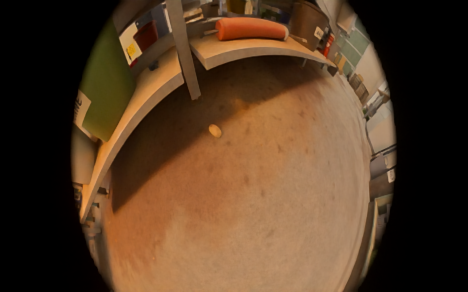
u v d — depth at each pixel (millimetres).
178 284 180
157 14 319
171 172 343
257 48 186
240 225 287
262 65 603
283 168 348
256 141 385
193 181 334
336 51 369
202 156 365
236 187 329
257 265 233
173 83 149
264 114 431
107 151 89
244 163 356
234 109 439
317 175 331
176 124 420
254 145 379
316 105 490
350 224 193
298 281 174
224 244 264
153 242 233
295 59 766
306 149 374
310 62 865
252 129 403
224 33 167
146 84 151
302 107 465
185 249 247
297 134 399
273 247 253
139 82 173
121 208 247
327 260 171
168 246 241
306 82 586
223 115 428
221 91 484
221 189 327
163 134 404
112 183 285
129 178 318
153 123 434
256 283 203
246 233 277
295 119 429
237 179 338
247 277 216
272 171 345
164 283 164
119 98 99
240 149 374
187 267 220
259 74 551
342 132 429
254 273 221
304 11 153
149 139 398
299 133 402
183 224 280
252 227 283
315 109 473
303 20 199
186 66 285
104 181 271
